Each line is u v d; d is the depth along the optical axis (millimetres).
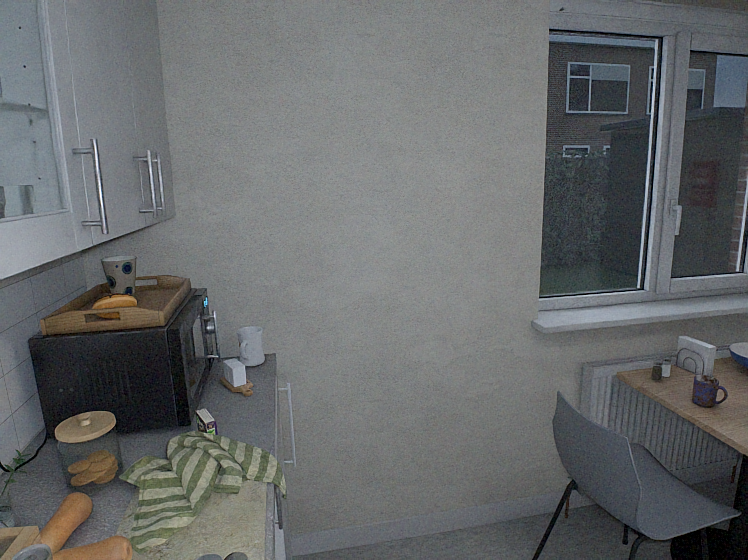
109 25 1025
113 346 1147
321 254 1739
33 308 1244
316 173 1678
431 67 1679
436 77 1689
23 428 1151
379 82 1656
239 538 842
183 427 1243
